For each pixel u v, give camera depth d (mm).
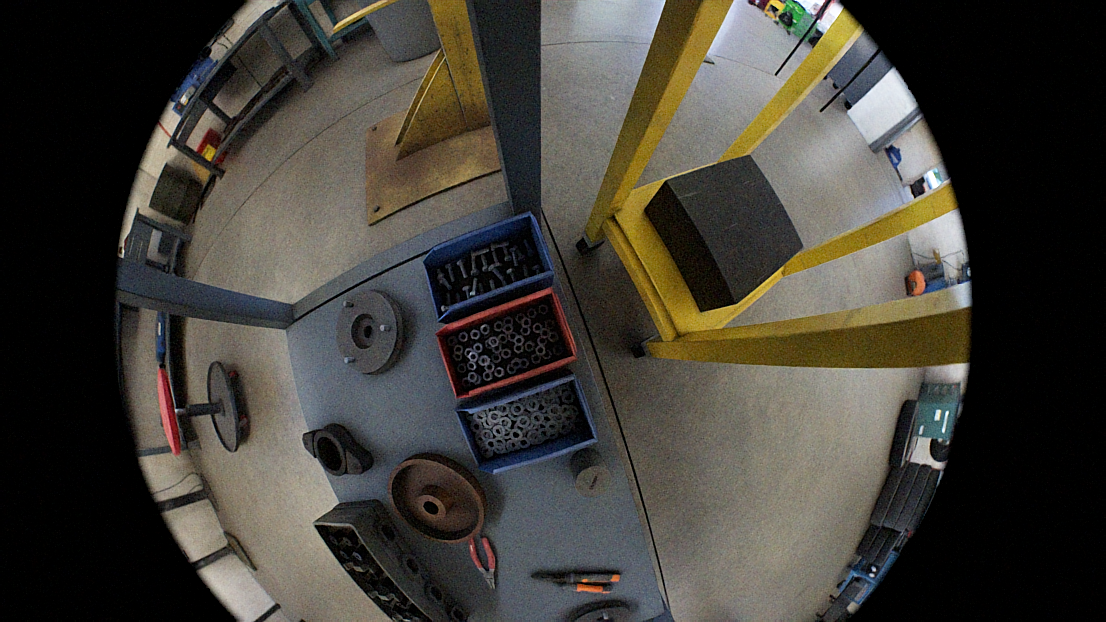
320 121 728
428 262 408
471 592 363
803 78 141
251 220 674
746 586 487
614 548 383
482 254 434
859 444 551
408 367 424
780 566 487
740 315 628
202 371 582
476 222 453
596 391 421
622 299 631
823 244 292
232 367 595
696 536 548
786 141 727
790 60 960
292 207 671
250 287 636
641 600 357
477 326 422
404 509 376
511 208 453
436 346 428
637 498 572
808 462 563
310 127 727
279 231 660
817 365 136
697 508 563
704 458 582
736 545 533
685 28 92
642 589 363
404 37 604
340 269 640
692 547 543
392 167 665
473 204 659
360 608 468
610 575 360
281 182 691
